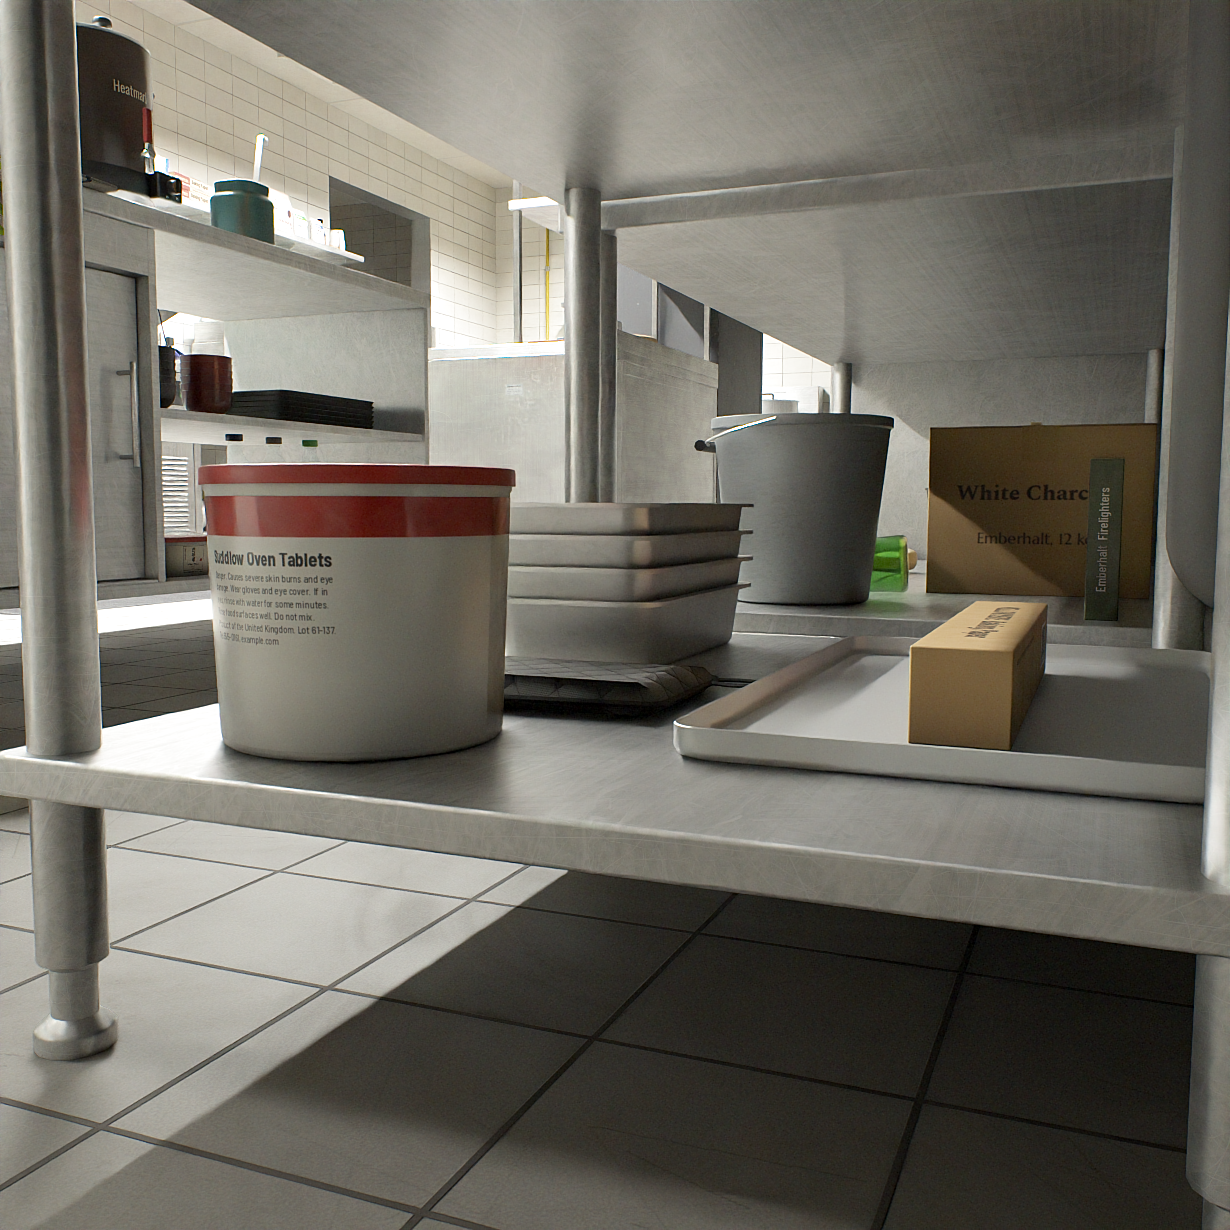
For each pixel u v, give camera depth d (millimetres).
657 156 1231
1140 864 495
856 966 865
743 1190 582
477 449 4356
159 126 5633
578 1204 570
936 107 1077
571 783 635
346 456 3361
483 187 8476
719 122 1121
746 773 660
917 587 1859
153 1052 726
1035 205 1307
